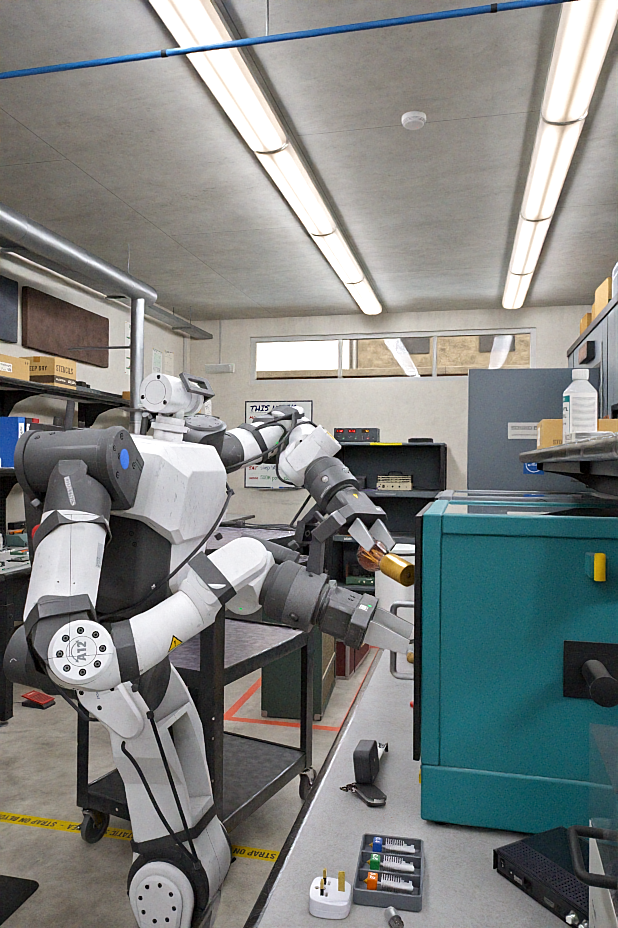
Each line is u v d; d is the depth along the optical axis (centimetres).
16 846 233.3
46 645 84.6
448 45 256.1
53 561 89.5
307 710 261.5
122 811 223.3
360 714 147.3
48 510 93.1
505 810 98.7
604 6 222.5
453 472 695.8
